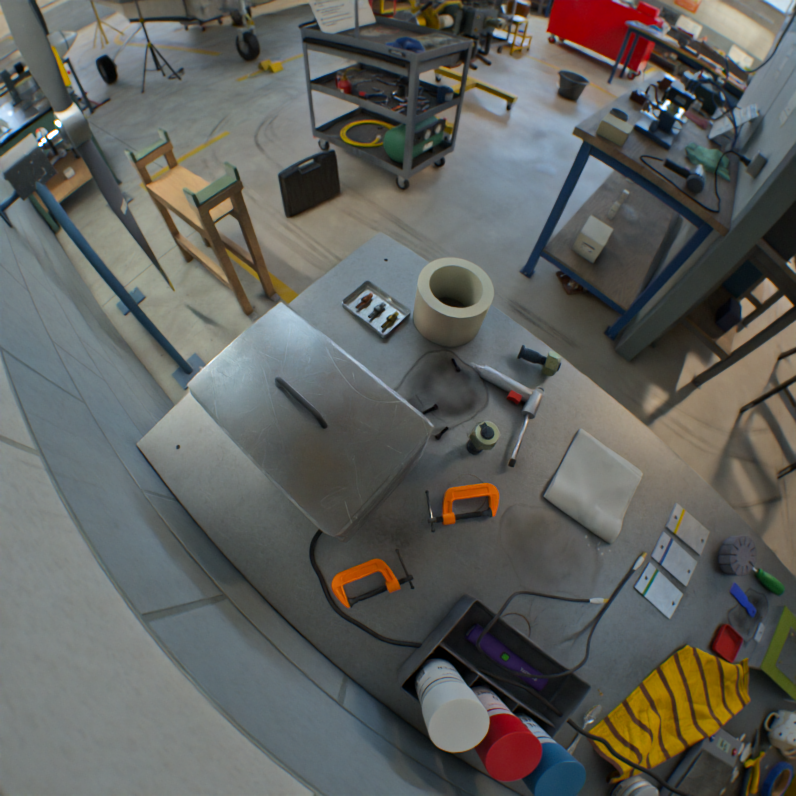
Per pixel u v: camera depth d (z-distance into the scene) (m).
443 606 0.537
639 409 1.647
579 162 1.268
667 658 0.481
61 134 0.783
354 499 0.406
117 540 0.318
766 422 1.627
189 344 1.740
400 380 0.688
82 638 0.172
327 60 3.184
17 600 0.145
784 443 1.573
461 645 0.510
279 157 2.358
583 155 1.232
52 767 0.078
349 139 2.225
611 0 2.828
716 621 0.499
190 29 4.256
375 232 2.043
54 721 0.102
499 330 0.736
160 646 0.237
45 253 1.197
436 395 0.678
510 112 2.748
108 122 2.825
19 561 0.171
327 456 0.424
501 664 0.481
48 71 0.613
